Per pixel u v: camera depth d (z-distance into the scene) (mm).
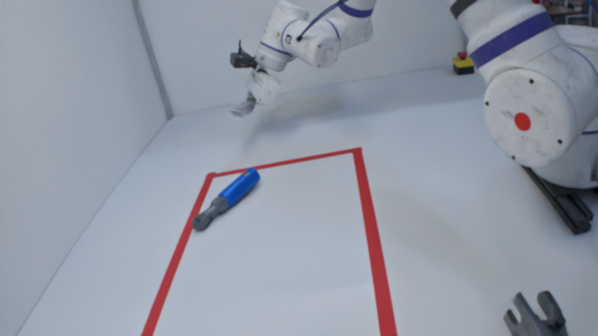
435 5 1454
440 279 632
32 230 802
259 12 1498
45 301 763
